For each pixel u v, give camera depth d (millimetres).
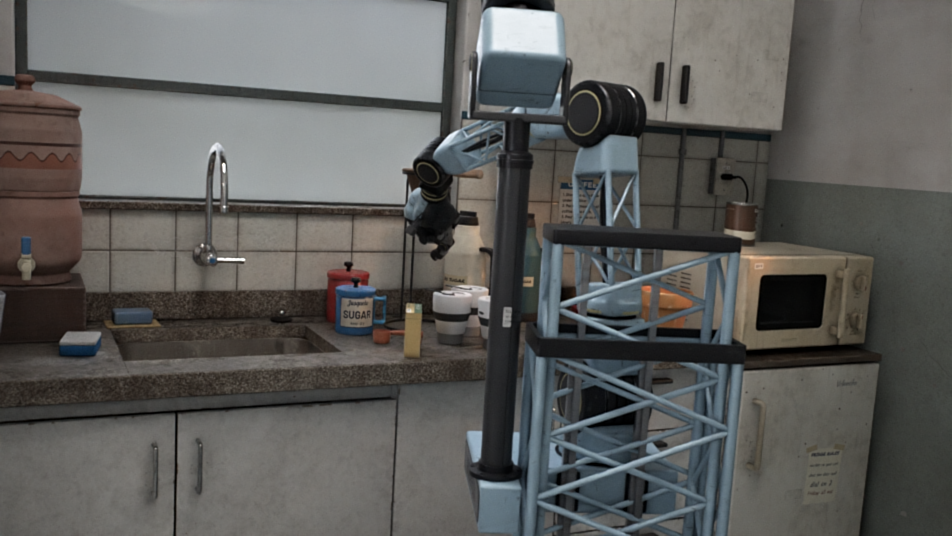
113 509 1841
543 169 2728
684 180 2948
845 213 2793
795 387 2467
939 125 2504
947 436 2489
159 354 2216
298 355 2026
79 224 2056
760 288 2427
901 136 2613
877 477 2695
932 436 2530
